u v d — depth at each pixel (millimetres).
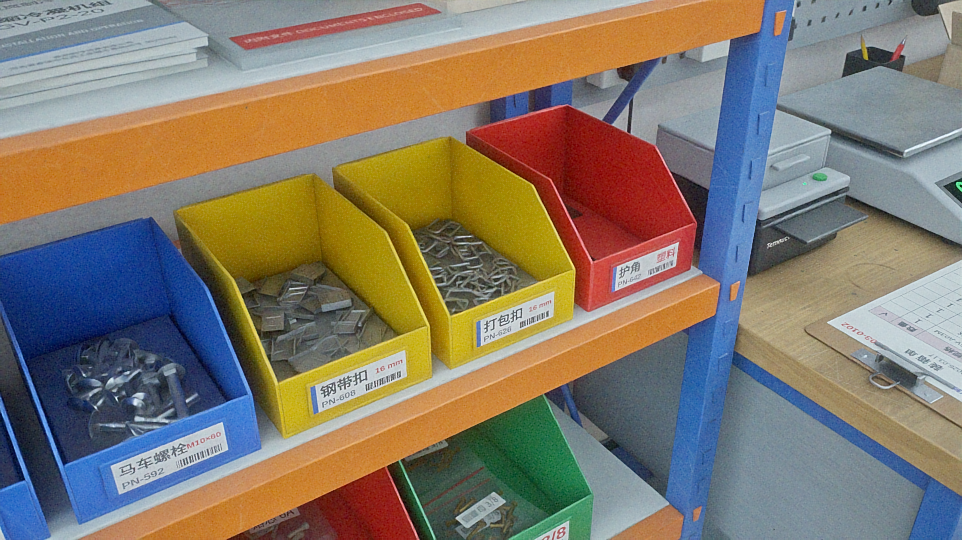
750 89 866
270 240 938
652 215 1022
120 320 880
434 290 825
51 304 834
